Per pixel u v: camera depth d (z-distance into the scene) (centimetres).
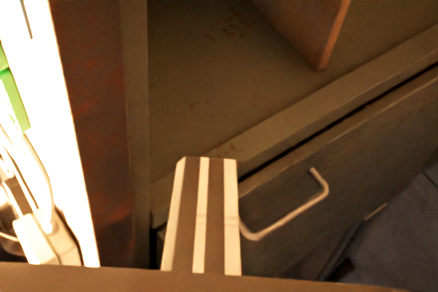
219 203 13.9
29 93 43.6
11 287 9.3
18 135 54.1
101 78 35.7
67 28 31.0
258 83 75.5
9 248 108.5
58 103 37.0
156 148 69.3
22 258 186.3
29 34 33.7
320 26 72.5
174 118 71.7
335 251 169.7
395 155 100.7
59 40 31.3
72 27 31.2
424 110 90.2
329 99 73.9
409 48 79.2
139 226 64.8
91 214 47.8
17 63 41.8
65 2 29.7
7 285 9.4
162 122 71.3
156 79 74.5
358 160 89.3
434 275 168.4
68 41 31.8
